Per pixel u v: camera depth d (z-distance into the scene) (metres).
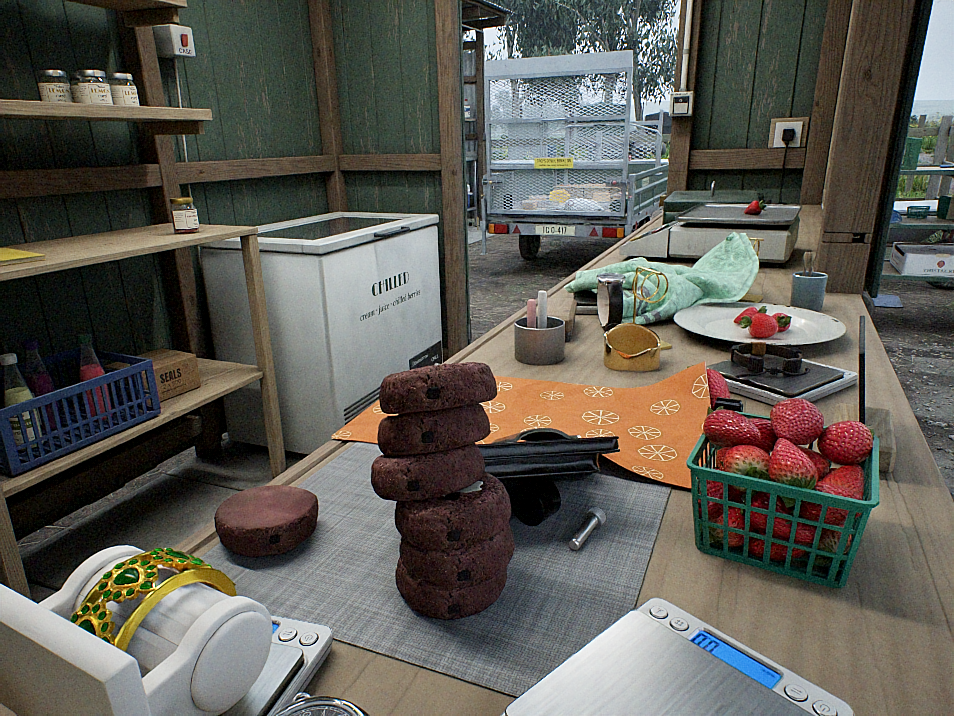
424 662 0.353
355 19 2.933
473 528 0.359
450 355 3.168
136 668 0.241
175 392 2.060
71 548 2.042
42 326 2.005
